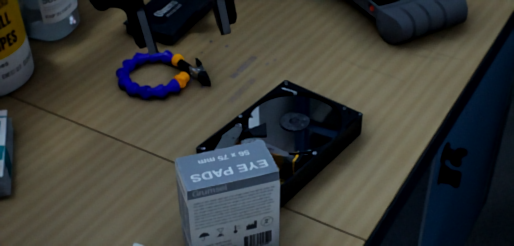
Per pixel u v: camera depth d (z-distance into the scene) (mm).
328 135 730
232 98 821
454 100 808
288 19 953
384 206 682
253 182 590
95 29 945
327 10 969
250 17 960
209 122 788
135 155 748
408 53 884
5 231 669
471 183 1430
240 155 608
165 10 944
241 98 820
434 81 837
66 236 663
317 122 746
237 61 879
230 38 920
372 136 763
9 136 750
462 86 828
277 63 874
